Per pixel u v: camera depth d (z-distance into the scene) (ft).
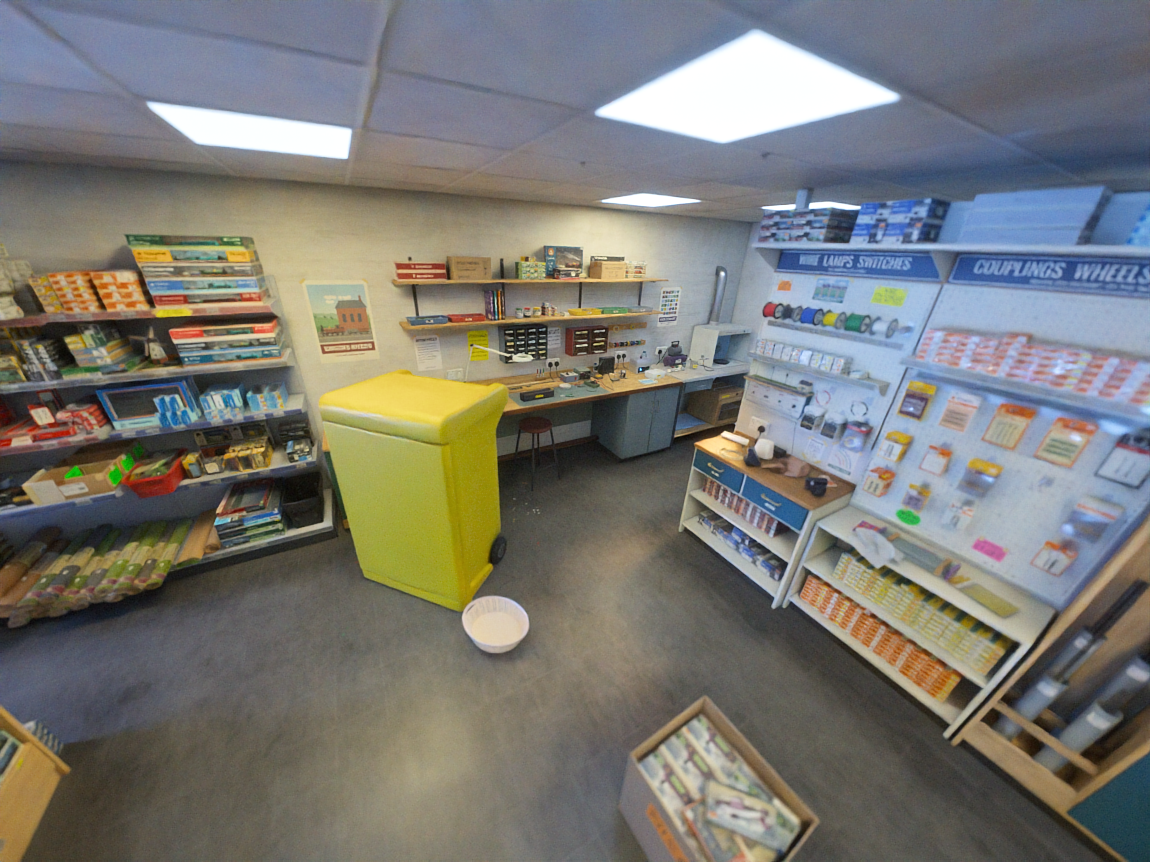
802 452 8.275
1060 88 2.775
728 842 3.826
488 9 2.152
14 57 2.717
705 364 14.945
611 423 13.402
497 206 10.057
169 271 6.754
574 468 13.121
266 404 8.510
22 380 6.428
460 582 7.422
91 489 6.998
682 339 15.174
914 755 5.669
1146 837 4.217
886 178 6.113
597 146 4.907
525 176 7.042
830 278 7.058
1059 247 4.173
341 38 2.488
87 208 6.793
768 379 8.469
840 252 6.823
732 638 7.410
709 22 2.212
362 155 5.701
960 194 7.165
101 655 6.704
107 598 7.120
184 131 4.574
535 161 5.843
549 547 9.584
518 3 2.092
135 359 7.273
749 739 5.840
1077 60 2.373
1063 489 5.052
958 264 5.523
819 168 5.656
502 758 5.546
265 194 7.860
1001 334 5.290
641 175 6.651
